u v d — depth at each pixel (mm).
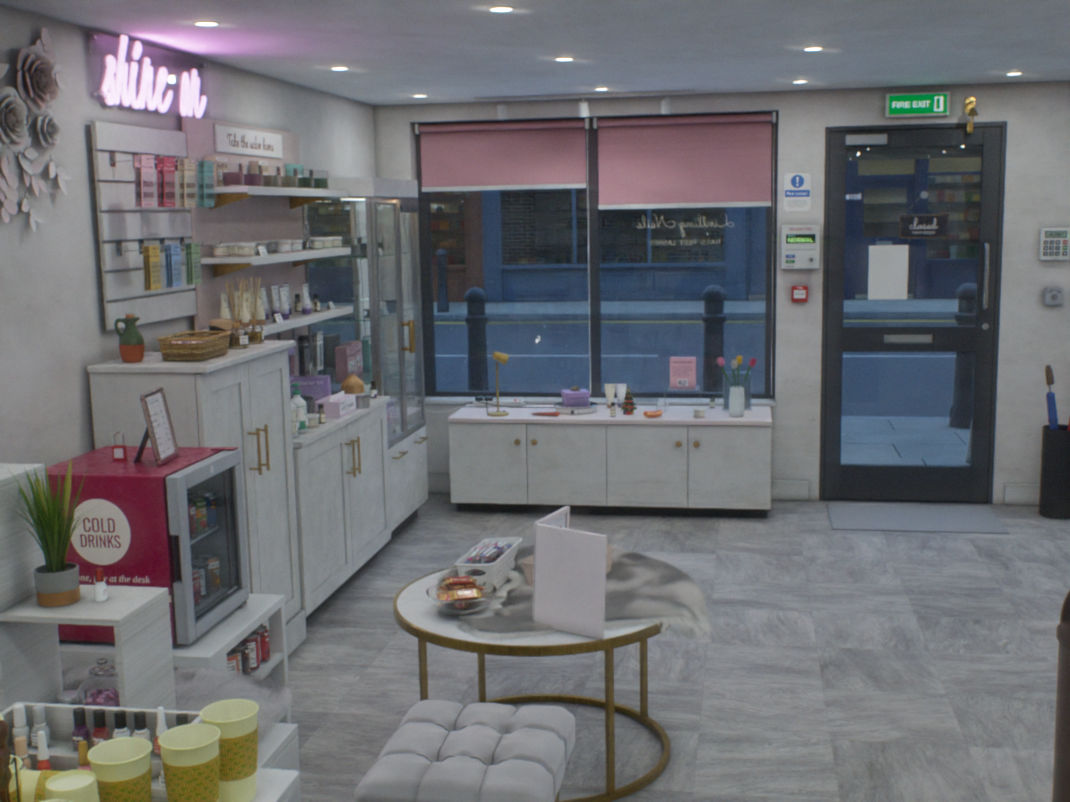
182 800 1817
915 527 6413
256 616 3807
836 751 3810
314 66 5222
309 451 4946
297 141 5834
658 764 3701
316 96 6199
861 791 3547
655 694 4287
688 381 6857
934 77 6190
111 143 4142
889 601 5241
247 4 3669
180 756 1802
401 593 3845
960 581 5498
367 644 4843
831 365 6930
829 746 3847
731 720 4056
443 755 2833
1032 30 4563
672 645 4764
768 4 3858
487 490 6866
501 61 5179
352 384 5739
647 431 6658
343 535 5394
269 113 5596
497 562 3781
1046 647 4663
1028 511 6717
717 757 3785
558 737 2949
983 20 4288
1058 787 3263
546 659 4642
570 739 2996
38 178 3786
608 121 6984
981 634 4818
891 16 4155
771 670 4487
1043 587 5389
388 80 5824
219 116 5070
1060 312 6672
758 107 6775
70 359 3972
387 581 5670
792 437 7026
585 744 3896
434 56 4970
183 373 3990
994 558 5843
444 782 2671
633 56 5099
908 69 5799
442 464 7413
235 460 3816
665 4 3819
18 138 3584
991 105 6568
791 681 4379
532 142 7114
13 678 2665
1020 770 3658
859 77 6117
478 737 2879
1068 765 3213
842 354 6910
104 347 4180
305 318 5303
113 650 3532
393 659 4674
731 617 5076
